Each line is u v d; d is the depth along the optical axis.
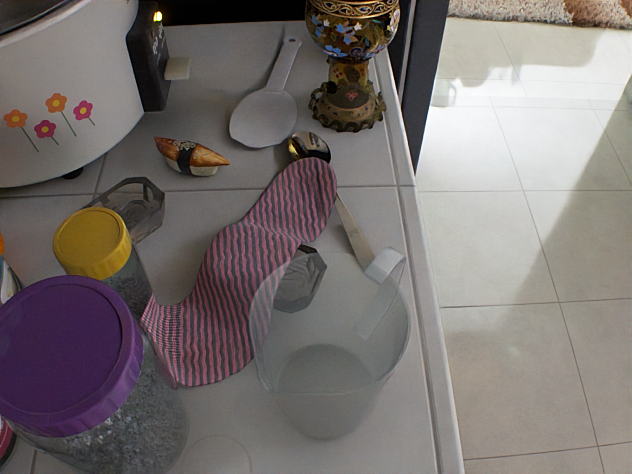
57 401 0.263
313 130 0.583
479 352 1.339
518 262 1.496
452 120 1.845
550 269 1.479
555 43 2.139
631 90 1.885
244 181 0.542
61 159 0.497
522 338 1.357
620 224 1.569
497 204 1.622
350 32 0.475
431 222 1.585
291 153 0.553
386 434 0.392
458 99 1.912
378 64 0.652
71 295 0.301
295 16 0.809
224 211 0.519
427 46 0.853
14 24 0.389
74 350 0.280
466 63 2.042
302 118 0.595
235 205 0.524
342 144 0.570
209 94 0.623
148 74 0.519
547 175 1.691
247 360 0.428
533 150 1.758
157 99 0.545
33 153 0.477
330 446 0.388
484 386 1.285
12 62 0.403
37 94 0.436
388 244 0.494
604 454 1.166
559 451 1.179
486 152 1.753
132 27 0.493
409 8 0.799
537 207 1.613
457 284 1.458
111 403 0.272
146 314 0.426
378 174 0.544
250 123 0.586
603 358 1.313
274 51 0.671
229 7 0.794
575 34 2.186
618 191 1.649
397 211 0.516
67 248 0.372
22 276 0.479
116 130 0.524
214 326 0.444
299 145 0.565
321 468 0.378
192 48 0.680
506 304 1.418
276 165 0.554
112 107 0.504
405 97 0.940
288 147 0.556
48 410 0.260
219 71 0.649
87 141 0.502
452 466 0.376
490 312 1.405
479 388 1.282
